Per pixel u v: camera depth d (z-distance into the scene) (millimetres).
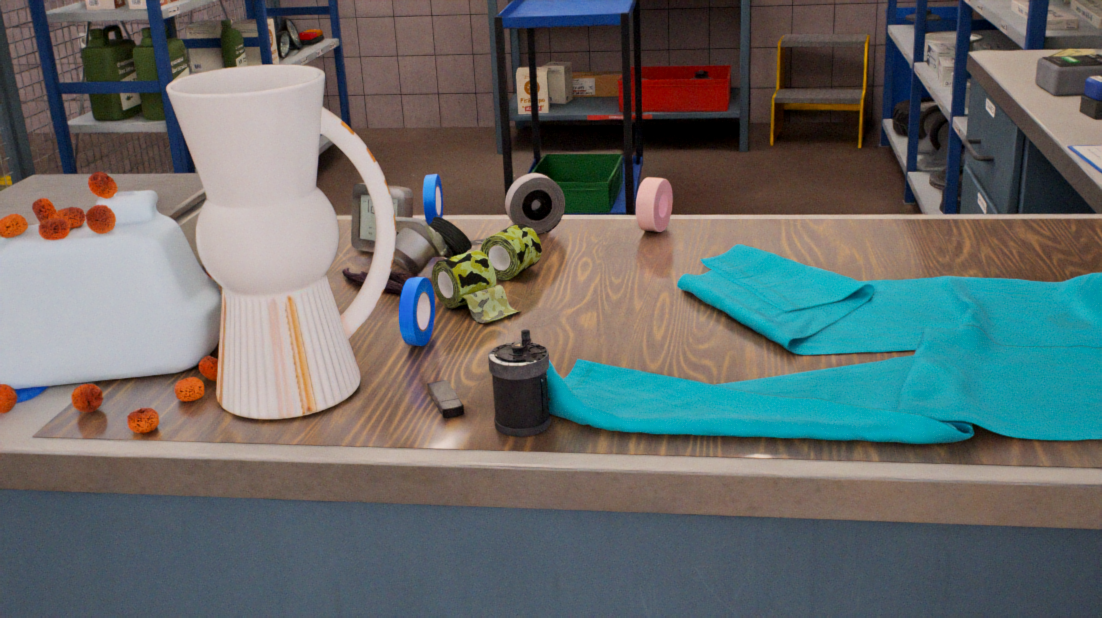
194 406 1142
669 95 5529
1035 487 942
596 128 6129
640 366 1178
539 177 1552
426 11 6110
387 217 1129
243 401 1104
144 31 4063
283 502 1095
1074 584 1007
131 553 1142
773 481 974
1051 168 2195
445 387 1131
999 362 1139
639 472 990
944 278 1341
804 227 1555
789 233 1535
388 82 6277
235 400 1109
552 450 1026
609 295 1362
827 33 5859
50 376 1183
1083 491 938
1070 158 1814
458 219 1661
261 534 1111
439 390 1126
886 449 1000
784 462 991
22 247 1138
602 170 4655
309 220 1065
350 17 6179
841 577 1037
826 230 1539
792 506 980
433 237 1432
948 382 1073
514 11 4368
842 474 969
